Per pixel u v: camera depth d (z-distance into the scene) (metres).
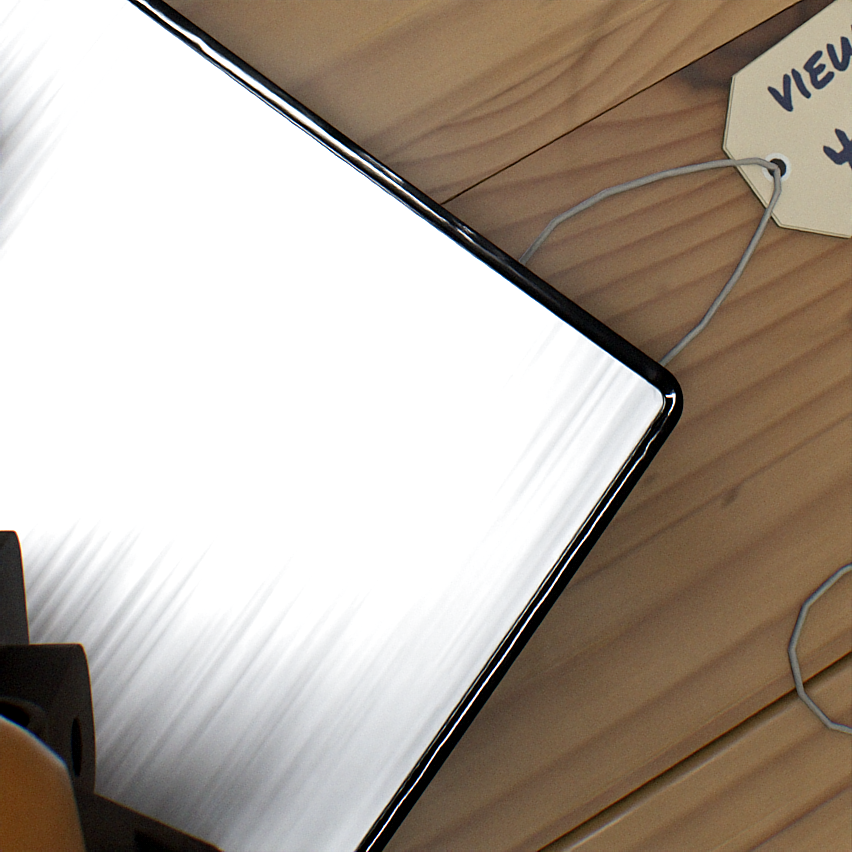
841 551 0.345
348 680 0.306
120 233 0.311
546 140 0.348
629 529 0.339
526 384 0.319
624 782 0.332
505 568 0.313
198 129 0.316
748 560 0.342
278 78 0.342
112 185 0.312
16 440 0.303
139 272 0.311
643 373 0.322
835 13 0.360
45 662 0.188
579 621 0.335
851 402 0.350
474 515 0.314
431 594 0.311
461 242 0.321
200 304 0.312
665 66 0.354
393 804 0.304
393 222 0.319
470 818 0.326
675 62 0.355
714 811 0.333
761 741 0.337
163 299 0.311
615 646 0.335
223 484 0.308
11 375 0.305
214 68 0.318
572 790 0.330
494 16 0.350
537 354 0.320
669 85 0.354
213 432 0.309
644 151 0.351
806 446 0.347
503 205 0.345
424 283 0.319
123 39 0.317
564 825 0.329
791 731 0.338
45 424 0.305
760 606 0.341
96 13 0.316
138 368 0.309
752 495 0.344
